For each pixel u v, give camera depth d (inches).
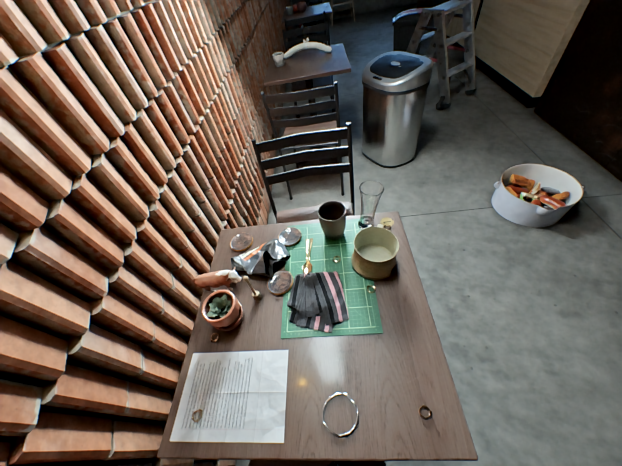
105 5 24.78
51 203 19.08
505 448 37.33
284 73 70.87
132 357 23.45
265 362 22.86
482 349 45.98
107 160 23.47
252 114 70.33
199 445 19.68
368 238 27.80
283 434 19.31
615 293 48.33
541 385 41.34
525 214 58.71
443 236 62.76
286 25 104.81
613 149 65.36
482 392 42.01
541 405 39.75
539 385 41.38
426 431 18.14
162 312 27.84
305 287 26.28
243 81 64.38
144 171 28.02
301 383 21.35
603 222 58.31
